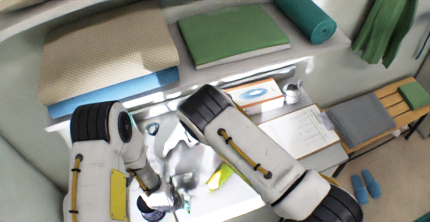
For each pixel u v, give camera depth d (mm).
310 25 812
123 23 754
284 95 1235
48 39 751
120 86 703
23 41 781
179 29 894
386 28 1141
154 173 607
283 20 947
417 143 2045
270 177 397
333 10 1159
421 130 2079
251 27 862
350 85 1718
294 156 1101
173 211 747
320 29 811
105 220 343
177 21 909
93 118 396
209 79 787
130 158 487
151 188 614
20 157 1152
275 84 1263
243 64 812
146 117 1247
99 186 360
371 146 2074
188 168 1098
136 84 714
